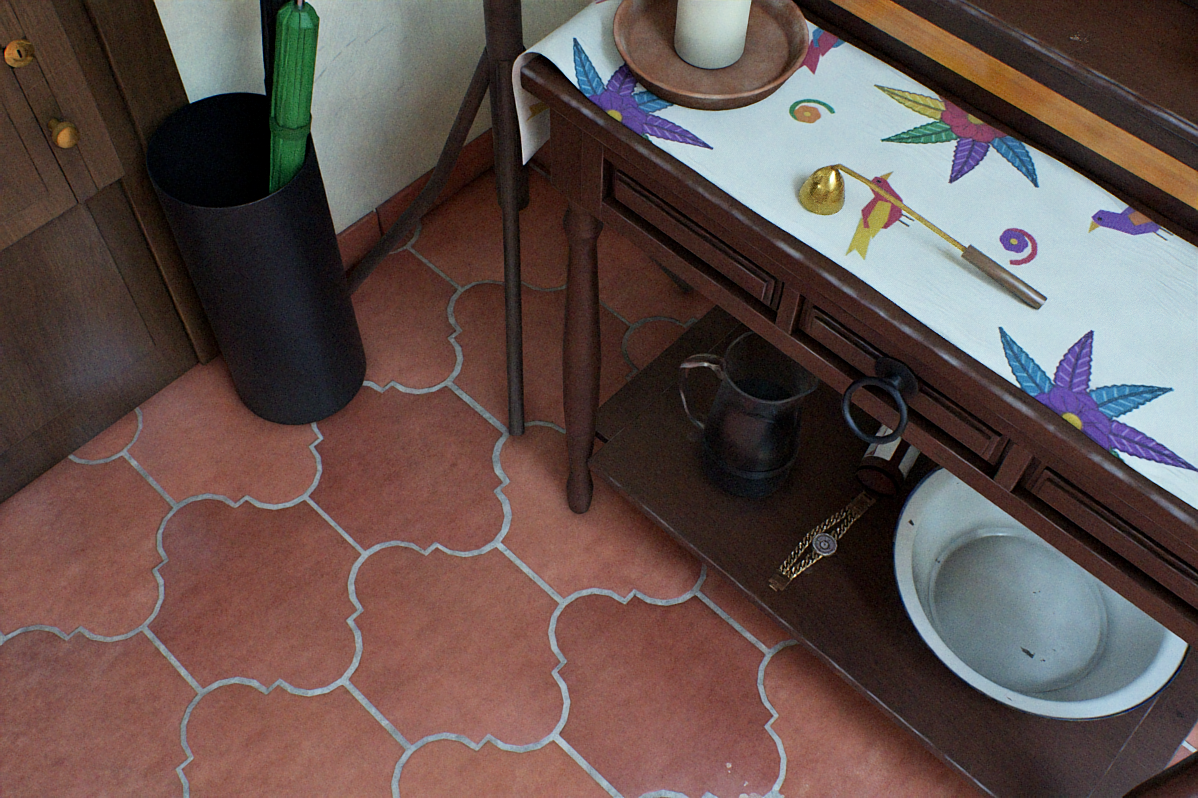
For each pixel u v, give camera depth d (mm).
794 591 1471
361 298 1943
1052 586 1477
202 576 1663
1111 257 941
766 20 1083
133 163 1518
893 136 1012
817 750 1542
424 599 1650
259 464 1765
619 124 1016
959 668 1317
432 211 2053
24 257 1480
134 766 1514
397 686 1579
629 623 1636
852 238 947
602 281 1973
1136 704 1295
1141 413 858
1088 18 967
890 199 923
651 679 1591
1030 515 950
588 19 1080
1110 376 876
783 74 1025
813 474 1565
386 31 1721
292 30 1277
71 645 1603
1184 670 1424
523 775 1517
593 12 1089
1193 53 945
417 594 1654
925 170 991
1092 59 939
